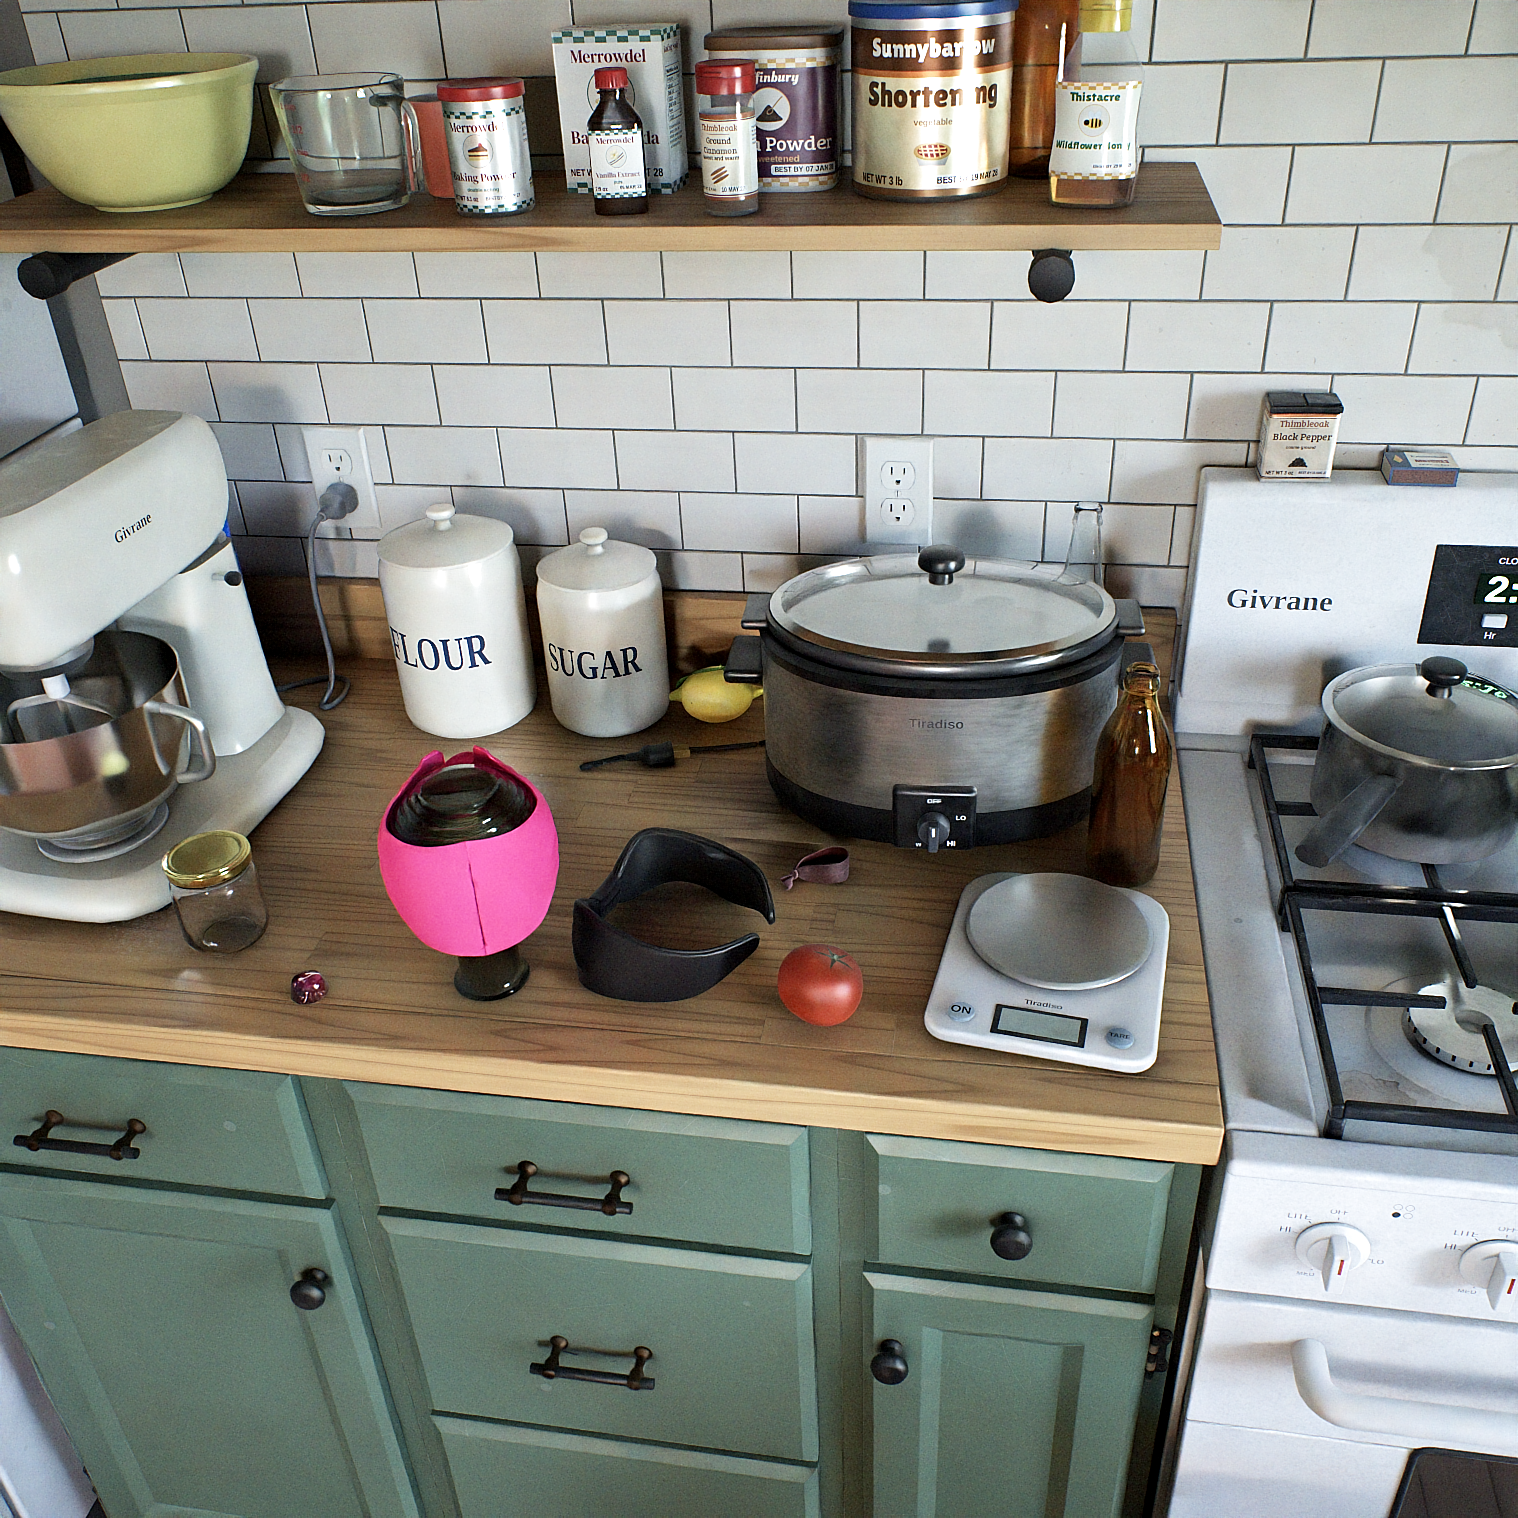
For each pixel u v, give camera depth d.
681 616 1.549
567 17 1.279
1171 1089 1.027
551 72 1.305
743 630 1.545
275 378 1.511
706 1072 1.060
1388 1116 1.003
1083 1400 1.190
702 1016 1.112
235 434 1.554
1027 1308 1.142
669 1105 1.075
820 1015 1.069
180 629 1.341
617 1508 1.398
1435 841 1.220
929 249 1.089
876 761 1.230
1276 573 1.363
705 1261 1.185
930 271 1.341
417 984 1.158
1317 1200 1.007
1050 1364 1.187
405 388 1.493
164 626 1.343
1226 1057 1.085
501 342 1.449
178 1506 1.562
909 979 1.139
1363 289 1.285
